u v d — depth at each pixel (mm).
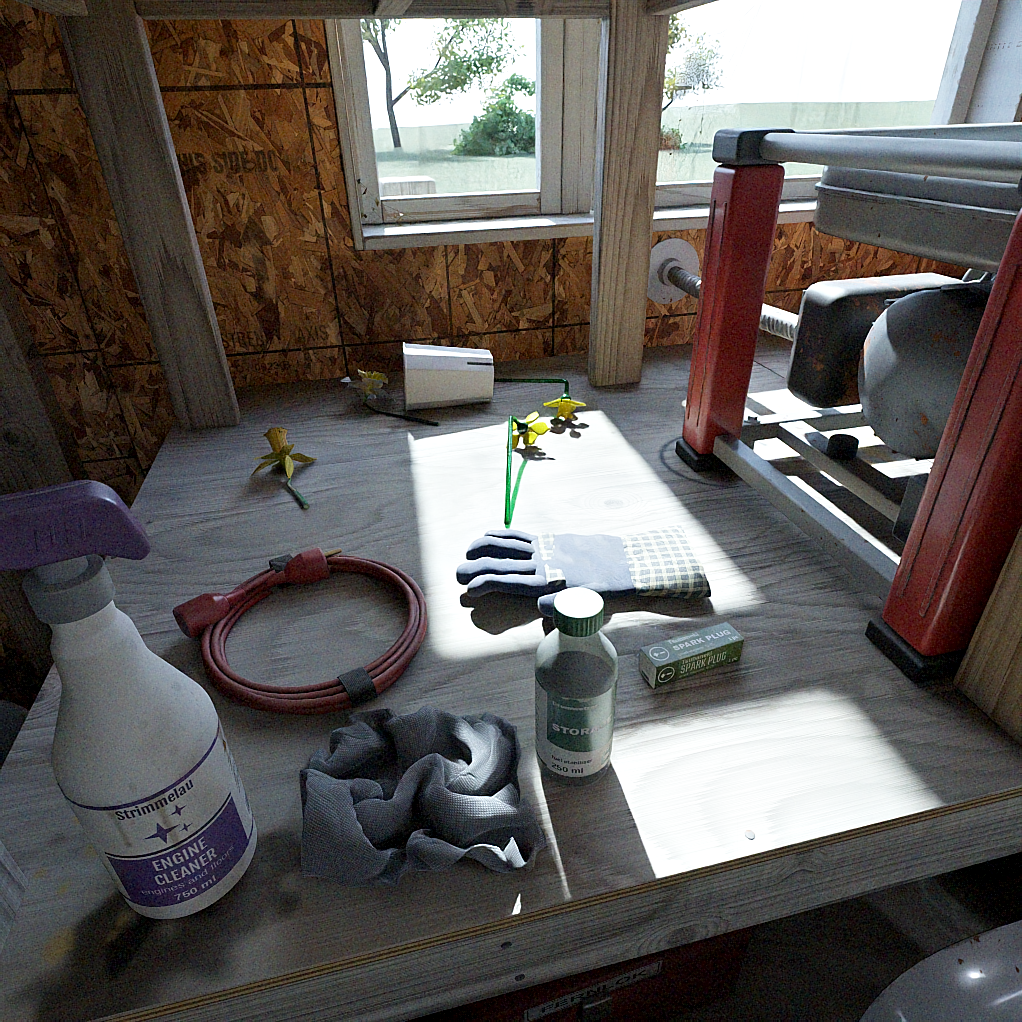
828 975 866
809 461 861
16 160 1004
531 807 457
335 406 1141
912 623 563
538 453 966
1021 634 495
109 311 1132
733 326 809
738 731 529
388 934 405
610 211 1043
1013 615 499
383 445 1002
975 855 526
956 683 560
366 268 1191
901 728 528
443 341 1288
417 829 451
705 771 498
